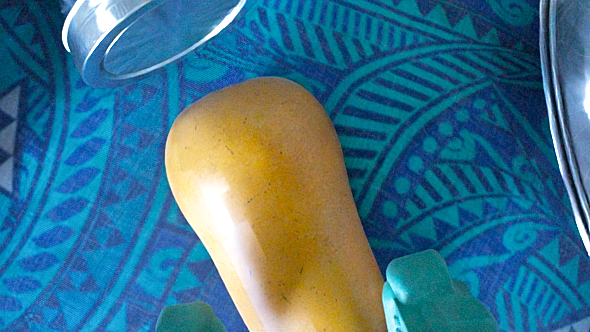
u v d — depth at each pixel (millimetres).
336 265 150
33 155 194
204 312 131
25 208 190
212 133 146
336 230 152
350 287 150
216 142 145
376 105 210
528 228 208
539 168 213
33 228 189
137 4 135
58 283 187
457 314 113
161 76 205
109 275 189
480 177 209
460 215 206
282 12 214
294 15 214
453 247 203
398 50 215
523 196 210
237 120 146
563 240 208
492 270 203
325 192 153
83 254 190
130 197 196
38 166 194
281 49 211
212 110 149
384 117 209
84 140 198
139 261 191
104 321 186
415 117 210
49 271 187
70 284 187
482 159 211
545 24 192
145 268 191
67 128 198
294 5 215
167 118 202
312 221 149
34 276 186
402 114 210
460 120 213
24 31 203
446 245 203
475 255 204
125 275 190
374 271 160
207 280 193
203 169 147
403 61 215
